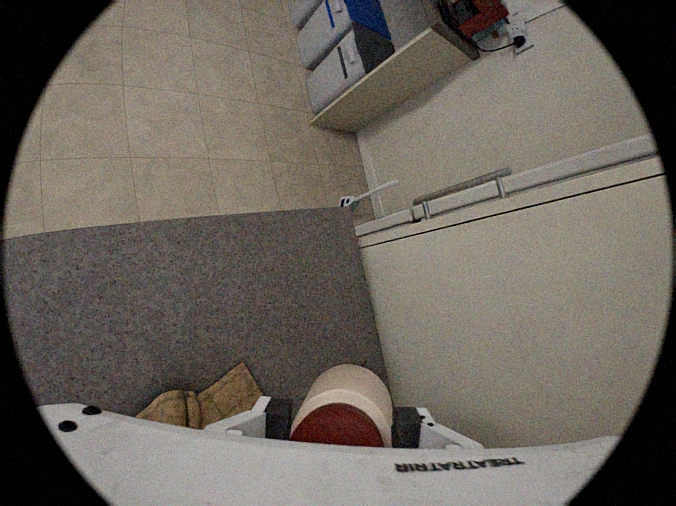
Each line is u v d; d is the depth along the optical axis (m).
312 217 0.502
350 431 0.104
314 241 0.497
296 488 0.061
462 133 1.518
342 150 1.918
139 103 1.141
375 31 1.559
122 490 0.051
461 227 0.436
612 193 0.292
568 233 0.333
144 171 1.129
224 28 1.461
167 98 1.224
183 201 1.218
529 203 0.363
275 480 0.063
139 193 1.107
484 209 0.408
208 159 1.317
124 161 1.082
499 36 1.271
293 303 0.451
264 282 0.425
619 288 0.299
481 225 0.413
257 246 0.426
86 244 0.290
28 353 0.235
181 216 1.205
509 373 0.411
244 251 0.412
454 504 0.058
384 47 1.578
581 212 0.319
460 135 1.528
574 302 0.338
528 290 0.378
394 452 0.078
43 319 0.252
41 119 0.879
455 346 0.472
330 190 1.791
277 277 0.440
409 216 1.124
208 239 0.381
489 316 0.424
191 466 0.064
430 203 1.050
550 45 1.130
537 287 0.369
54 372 0.250
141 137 1.134
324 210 0.522
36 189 0.865
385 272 0.557
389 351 0.581
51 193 0.900
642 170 0.264
